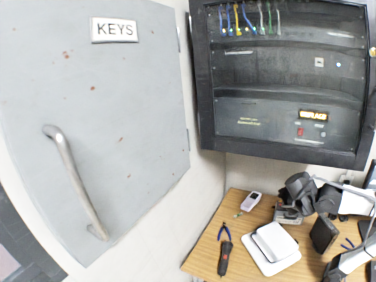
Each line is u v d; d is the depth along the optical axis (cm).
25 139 11.9
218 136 56.8
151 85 26.2
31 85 11.6
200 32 45.2
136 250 43.5
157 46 25.8
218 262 63.2
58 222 15.1
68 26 13.1
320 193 38.6
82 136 17.5
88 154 18.5
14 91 10.2
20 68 10.2
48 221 14.2
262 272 53.9
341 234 59.6
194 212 74.1
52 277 25.1
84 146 17.9
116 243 37.0
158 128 29.2
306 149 44.0
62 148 12.1
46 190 14.0
